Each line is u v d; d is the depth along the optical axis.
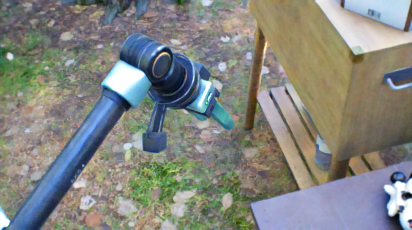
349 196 1.254
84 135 0.566
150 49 0.580
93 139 0.568
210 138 2.533
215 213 2.241
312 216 1.223
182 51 3.001
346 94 1.332
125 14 3.284
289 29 1.650
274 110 2.316
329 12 1.347
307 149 2.152
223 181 2.353
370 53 1.238
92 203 2.317
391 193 1.202
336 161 1.522
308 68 1.564
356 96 1.338
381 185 1.269
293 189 2.299
